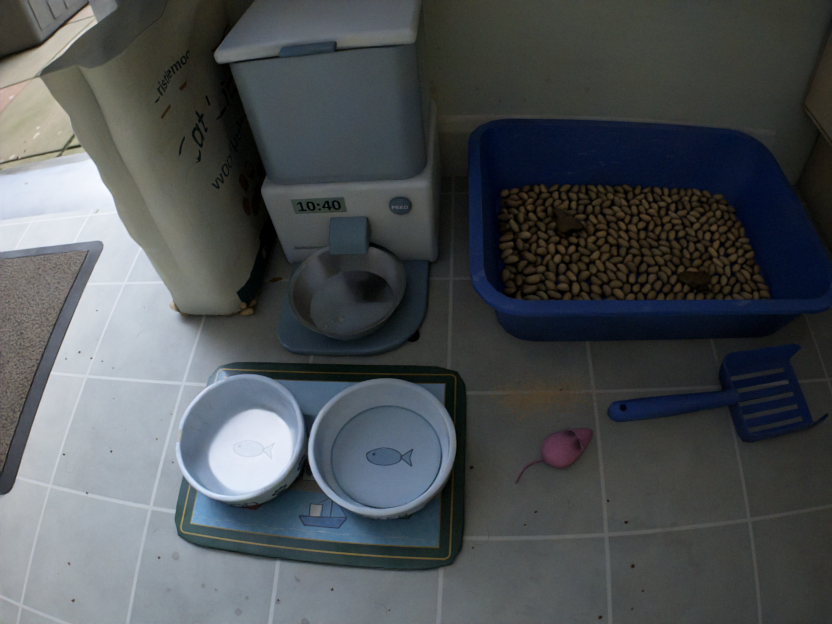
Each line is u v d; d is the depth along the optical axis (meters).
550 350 0.568
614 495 0.464
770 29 0.509
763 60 0.545
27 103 1.151
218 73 0.507
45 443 0.538
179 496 0.491
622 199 0.678
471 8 0.551
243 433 0.524
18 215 0.823
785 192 0.555
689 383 0.525
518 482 0.483
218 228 0.541
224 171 0.532
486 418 0.527
